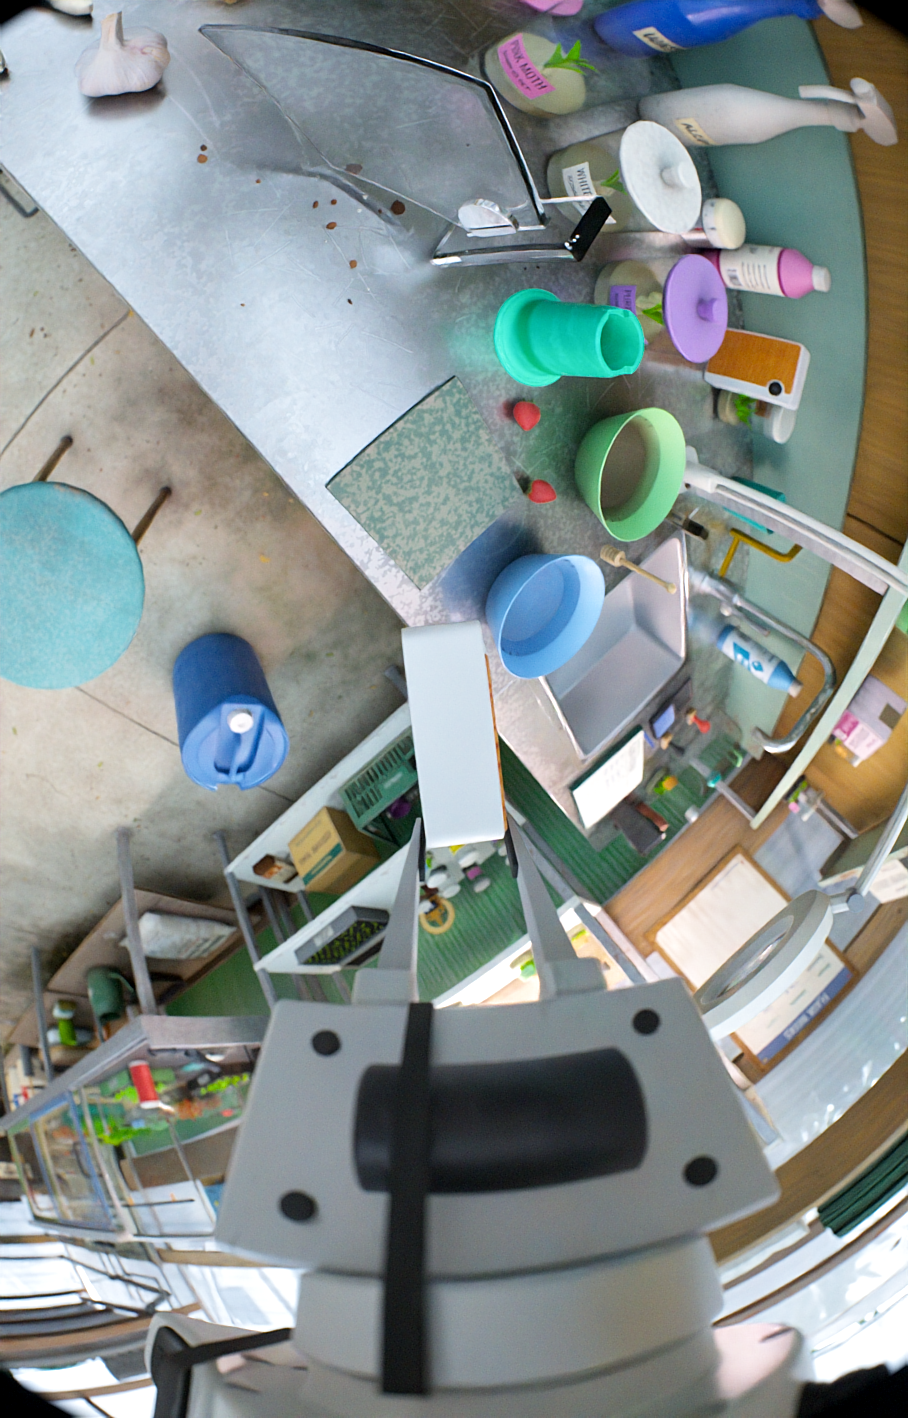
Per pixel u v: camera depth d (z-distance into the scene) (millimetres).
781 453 511
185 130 86
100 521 424
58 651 475
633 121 160
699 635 829
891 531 453
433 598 432
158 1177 1297
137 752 1258
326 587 1313
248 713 1007
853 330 260
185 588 1071
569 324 244
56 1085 854
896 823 250
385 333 254
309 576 1260
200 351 203
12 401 534
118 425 730
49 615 443
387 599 405
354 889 1271
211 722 948
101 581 467
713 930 1142
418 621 440
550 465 402
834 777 1022
